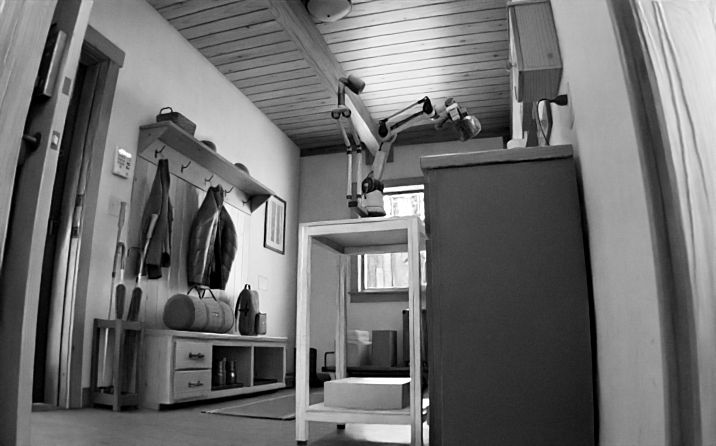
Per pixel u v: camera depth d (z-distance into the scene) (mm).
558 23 1353
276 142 5283
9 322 1241
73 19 1470
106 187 2825
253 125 4784
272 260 4997
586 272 1275
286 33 3388
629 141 772
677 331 583
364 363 4803
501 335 1209
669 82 615
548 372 1155
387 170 5580
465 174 1336
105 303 2741
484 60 4038
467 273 1271
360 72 4261
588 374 1126
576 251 1206
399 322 5130
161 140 3333
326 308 5384
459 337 1237
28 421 1177
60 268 2564
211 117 4045
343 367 2347
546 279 1211
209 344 3046
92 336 2609
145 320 3060
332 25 3603
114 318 2801
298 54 3980
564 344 1160
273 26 3601
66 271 2531
